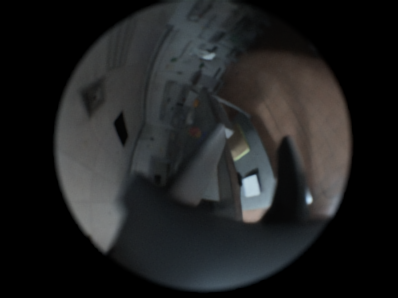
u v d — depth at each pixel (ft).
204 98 2.268
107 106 1.928
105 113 1.962
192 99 7.434
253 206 1.989
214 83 7.441
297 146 1.435
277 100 2.255
